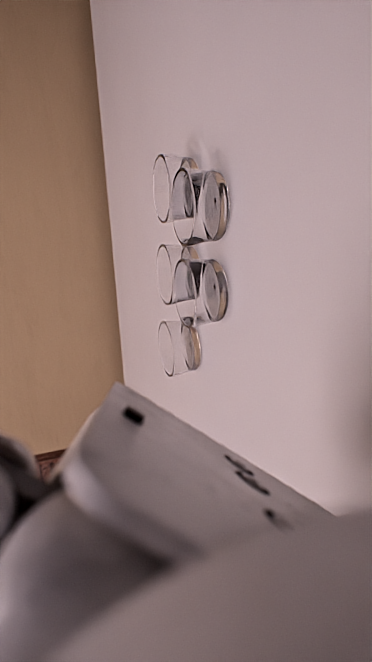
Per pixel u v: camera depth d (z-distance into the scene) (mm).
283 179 233
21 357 897
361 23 168
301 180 217
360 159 177
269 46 230
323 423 226
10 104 774
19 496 54
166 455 68
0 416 916
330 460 225
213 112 309
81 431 93
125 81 557
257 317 283
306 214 217
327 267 206
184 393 479
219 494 65
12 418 925
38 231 844
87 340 932
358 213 182
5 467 57
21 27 751
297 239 227
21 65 765
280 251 245
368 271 180
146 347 652
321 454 232
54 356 918
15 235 833
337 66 183
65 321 906
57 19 764
